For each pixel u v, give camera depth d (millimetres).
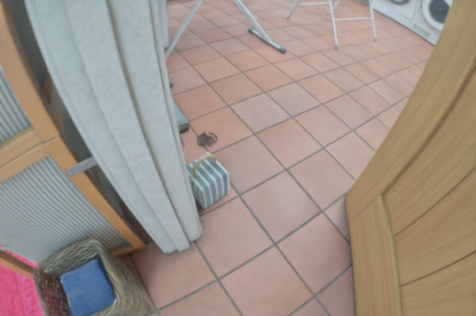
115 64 221
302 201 802
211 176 700
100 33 188
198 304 584
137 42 230
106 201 440
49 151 289
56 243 456
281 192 821
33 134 260
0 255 328
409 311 351
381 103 1176
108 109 253
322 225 749
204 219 748
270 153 924
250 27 1655
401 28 2170
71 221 446
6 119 230
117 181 356
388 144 546
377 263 517
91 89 233
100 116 264
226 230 729
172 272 636
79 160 358
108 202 453
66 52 187
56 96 336
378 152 595
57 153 301
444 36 312
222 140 952
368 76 1339
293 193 821
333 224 754
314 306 588
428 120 388
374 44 1690
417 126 426
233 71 1256
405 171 478
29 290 504
